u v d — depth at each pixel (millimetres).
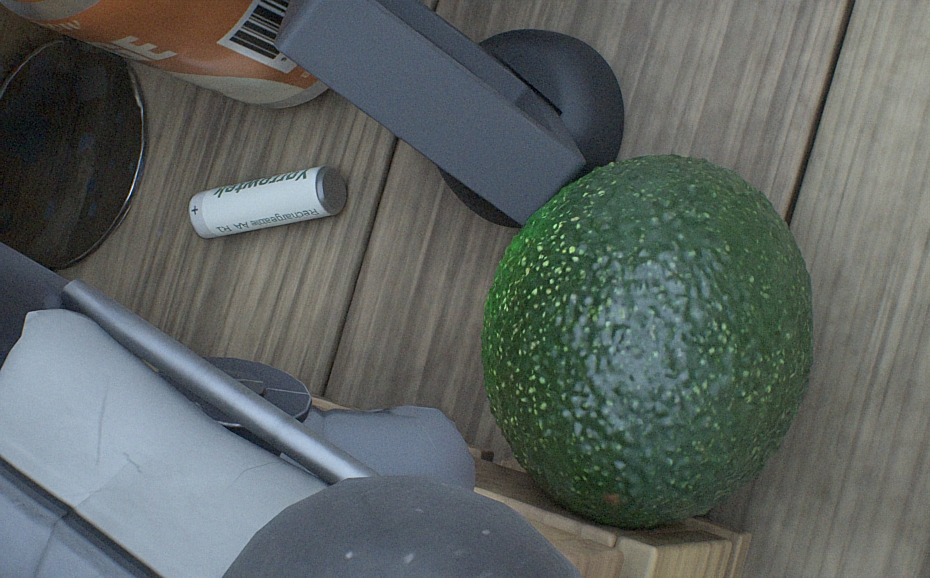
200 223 402
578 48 351
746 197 284
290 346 397
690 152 343
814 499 315
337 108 400
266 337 402
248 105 418
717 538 296
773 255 274
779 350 265
